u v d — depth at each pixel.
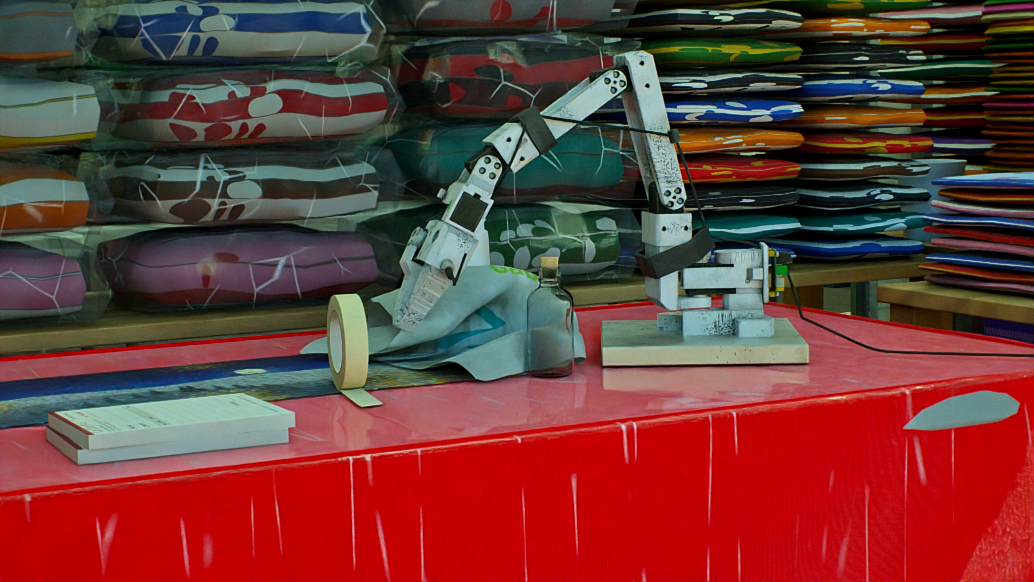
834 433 1.426
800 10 2.262
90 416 1.286
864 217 2.256
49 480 1.174
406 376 1.554
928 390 1.468
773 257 1.657
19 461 1.235
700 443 1.369
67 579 1.147
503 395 1.463
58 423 1.280
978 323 5.099
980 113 2.506
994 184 1.829
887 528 1.469
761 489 1.397
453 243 1.580
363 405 1.413
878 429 1.448
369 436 1.302
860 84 2.220
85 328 1.778
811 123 2.232
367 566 1.247
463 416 1.373
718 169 2.126
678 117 2.108
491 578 1.294
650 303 2.038
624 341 1.621
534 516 1.307
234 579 1.201
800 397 1.409
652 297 1.658
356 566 1.243
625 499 1.342
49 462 1.230
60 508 1.144
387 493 1.250
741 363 1.584
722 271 1.650
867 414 1.441
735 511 1.387
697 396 1.440
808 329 1.813
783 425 1.403
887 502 1.464
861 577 1.464
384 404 1.432
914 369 1.551
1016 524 1.518
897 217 2.262
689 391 1.464
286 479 1.215
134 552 1.168
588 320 1.915
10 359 1.710
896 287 1.903
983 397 1.498
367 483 1.243
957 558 1.504
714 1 2.167
